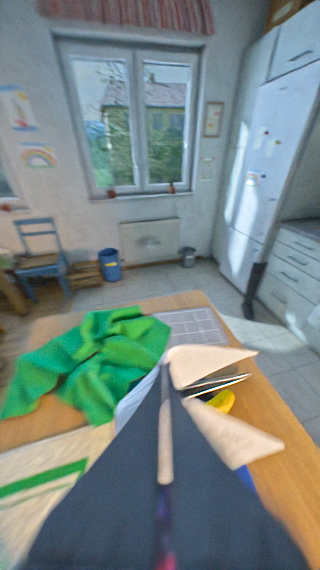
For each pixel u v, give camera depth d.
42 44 1.348
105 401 0.423
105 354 0.535
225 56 1.627
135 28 1.412
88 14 1.286
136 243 2.370
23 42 1.322
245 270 1.896
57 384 0.474
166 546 0.273
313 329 1.421
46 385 0.462
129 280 2.445
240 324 1.773
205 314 0.663
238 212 1.940
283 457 0.350
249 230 1.825
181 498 0.052
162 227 2.330
